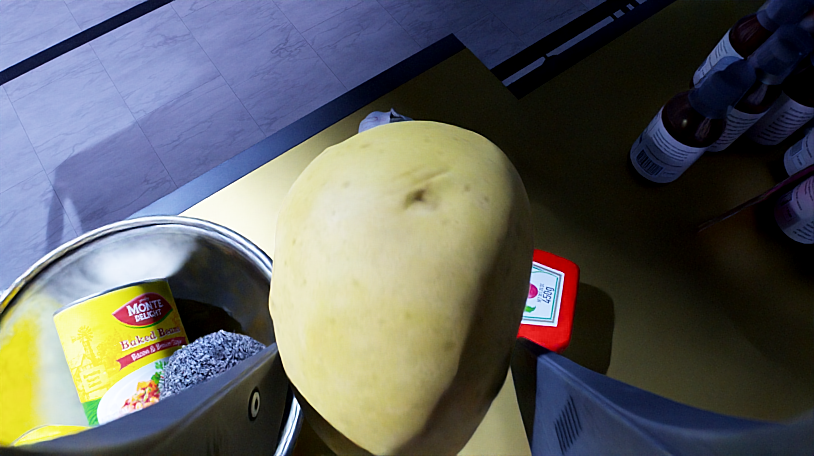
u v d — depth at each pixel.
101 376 0.319
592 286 0.442
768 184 0.610
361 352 0.104
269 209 0.462
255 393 0.112
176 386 0.334
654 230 0.582
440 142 0.111
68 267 0.366
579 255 0.452
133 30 1.892
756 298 0.554
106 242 0.370
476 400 0.116
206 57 1.850
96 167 1.663
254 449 0.112
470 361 0.109
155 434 0.071
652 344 0.423
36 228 1.575
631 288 0.442
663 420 0.072
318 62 1.854
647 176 0.589
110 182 1.644
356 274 0.102
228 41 1.882
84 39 1.871
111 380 0.319
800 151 0.580
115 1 1.947
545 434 0.116
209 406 0.088
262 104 1.776
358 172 0.107
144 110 1.754
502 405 0.401
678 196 0.600
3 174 1.645
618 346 0.422
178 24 1.908
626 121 0.640
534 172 0.484
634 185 0.604
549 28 1.948
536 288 0.388
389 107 0.508
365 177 0.106
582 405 0.093
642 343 0.423
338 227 0.103
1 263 1.527
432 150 0.109
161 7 1.939
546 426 0.115
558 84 0.659
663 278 0.446
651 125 0.555
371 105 0.508
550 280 0.391
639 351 0.421
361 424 0.111
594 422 0.088
